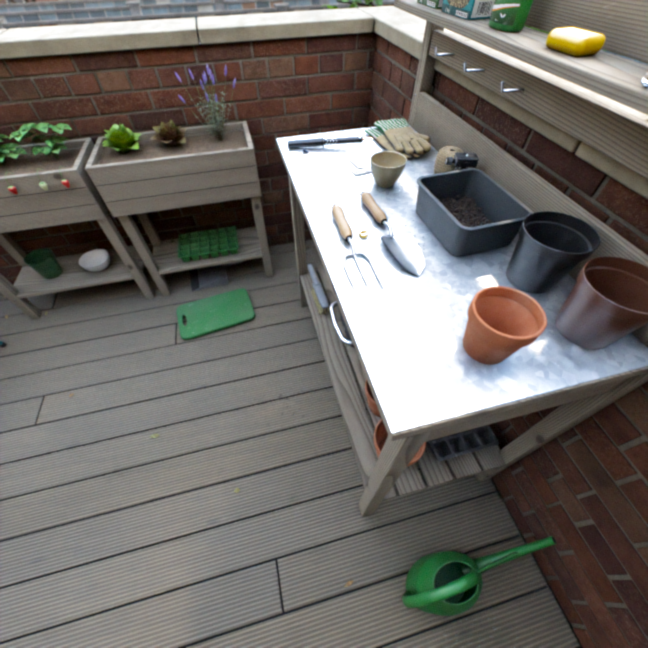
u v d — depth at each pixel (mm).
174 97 1431
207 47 1333
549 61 536
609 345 583
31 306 1742
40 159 1387
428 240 777
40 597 1051
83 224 1754
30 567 1100
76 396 1495
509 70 752
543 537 1033
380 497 924
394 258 738
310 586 1061
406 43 1189
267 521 1176
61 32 1252
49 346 1672
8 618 1020
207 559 1108
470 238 692
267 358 1613
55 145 1348
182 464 1303
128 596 1050
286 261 2066
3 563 1108
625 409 698
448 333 604
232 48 1355
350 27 1380
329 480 1260
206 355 1628
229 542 1138
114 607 1039
